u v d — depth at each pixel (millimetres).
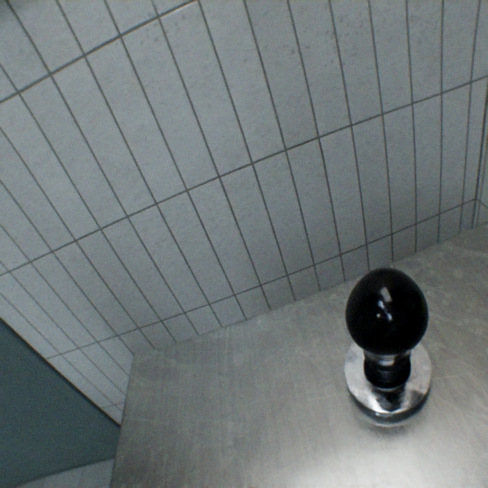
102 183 555
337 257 714
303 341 261
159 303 722
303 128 549
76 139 506
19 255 609
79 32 424
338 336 252
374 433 186
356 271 745
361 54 490
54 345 762
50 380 819
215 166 568
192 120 519
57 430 994
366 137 570
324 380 228
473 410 173
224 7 434
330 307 277
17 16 404
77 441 1048
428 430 175
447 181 643
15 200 546
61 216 577
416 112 553
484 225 277
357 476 171
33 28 413
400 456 170
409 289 155
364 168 604
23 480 1169
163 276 683
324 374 231
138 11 421
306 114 536
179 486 201
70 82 458
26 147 499
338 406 209
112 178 553
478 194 663
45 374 801
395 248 724
